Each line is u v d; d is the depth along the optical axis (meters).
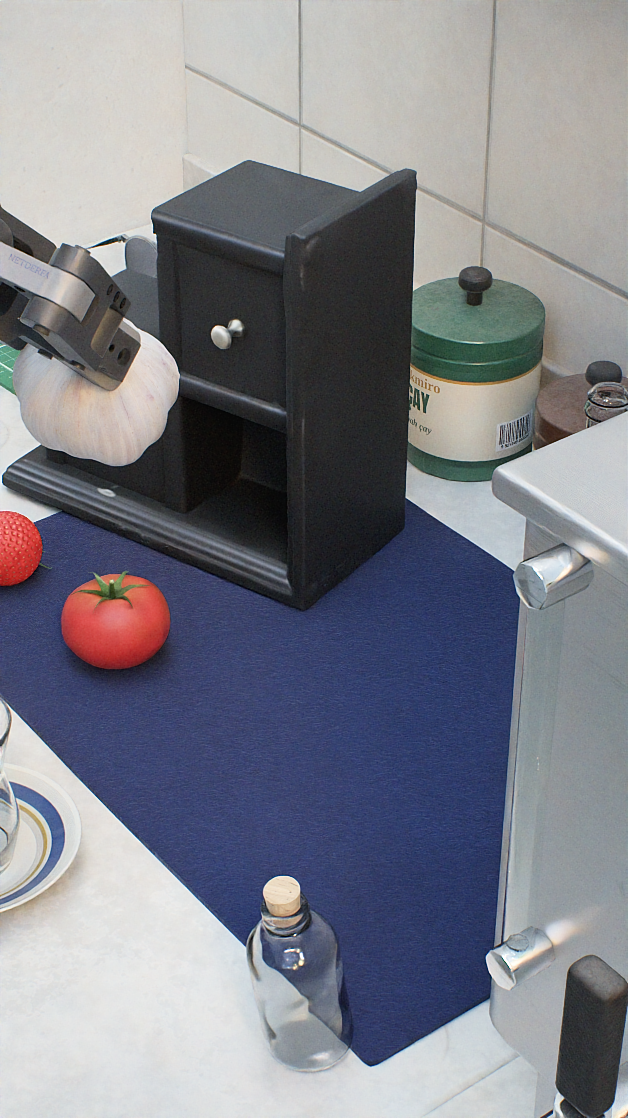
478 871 0.956
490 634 1.113
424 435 1.241
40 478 1.217
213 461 1.182
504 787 1.007
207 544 1.156
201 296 1.086
